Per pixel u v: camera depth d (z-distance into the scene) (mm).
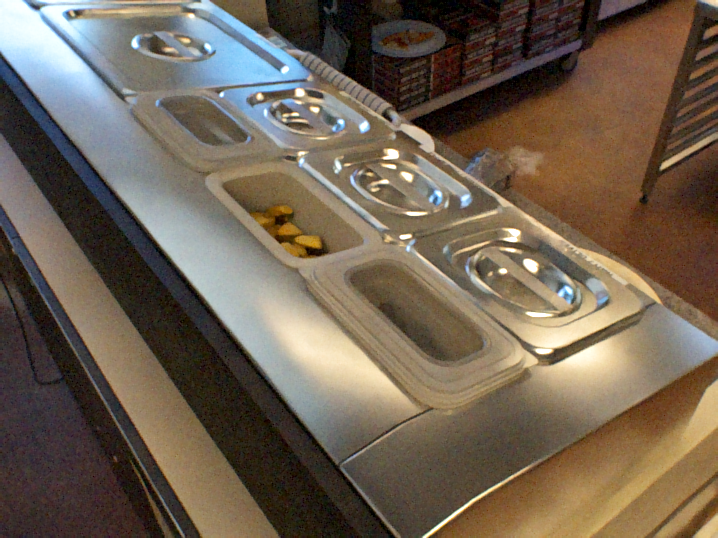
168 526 777
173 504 661
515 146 2987
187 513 656
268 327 532
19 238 948
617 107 3198
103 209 653
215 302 552
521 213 743
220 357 518
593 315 595
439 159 816
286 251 602
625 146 2969
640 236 2548
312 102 883
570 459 498
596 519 641
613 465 587
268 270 581
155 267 591
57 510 1818
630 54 3566
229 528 642
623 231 2570
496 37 2932
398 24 2937
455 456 452
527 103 3240
